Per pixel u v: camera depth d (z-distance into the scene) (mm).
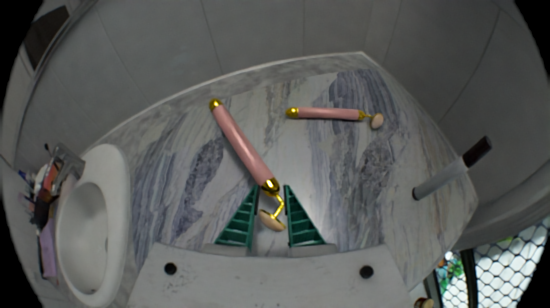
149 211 186
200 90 320
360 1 244
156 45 211
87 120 221
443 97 198
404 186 185
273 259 58
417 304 298
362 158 212
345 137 231
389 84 302
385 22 251
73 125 194
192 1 175
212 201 193
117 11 107
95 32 103
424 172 191
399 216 165
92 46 119
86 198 232
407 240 147
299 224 105
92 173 209
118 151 238
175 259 52
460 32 95
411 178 189
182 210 187
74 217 197
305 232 95
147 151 243
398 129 235
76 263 128
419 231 149
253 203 122
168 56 243
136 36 172
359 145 223
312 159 216
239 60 318
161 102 317
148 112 306
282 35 297
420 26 172
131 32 160
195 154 232
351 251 59
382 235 157
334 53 370
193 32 227
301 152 223
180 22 199
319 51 356
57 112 128
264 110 268
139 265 141
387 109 260
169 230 173
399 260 136
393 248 146
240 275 51
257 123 254
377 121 219
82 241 198
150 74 252
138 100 282
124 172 212
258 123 254
